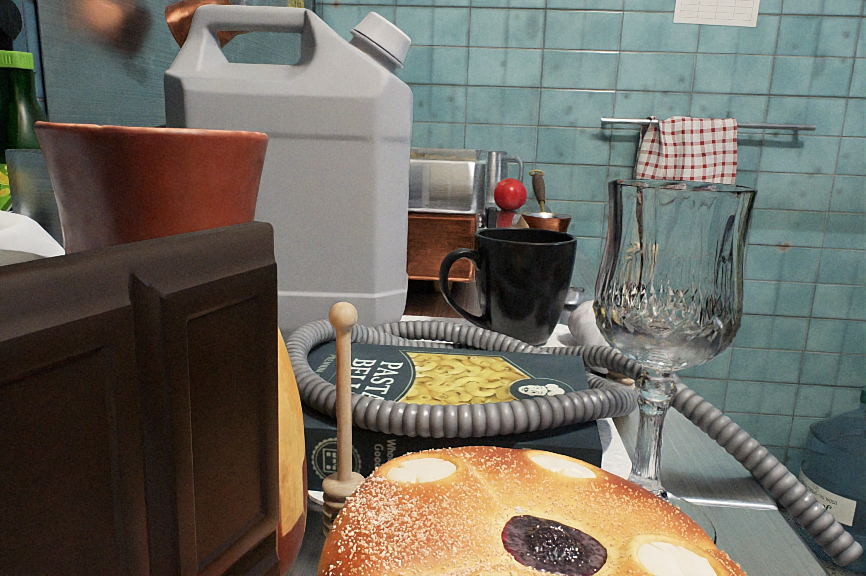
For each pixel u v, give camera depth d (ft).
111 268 0.206
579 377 1.327
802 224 6.036
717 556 0.647
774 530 1.071
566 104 5.963
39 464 0.184
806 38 5.686
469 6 5.844
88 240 0.707
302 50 1.742
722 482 1.215
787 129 5.651
